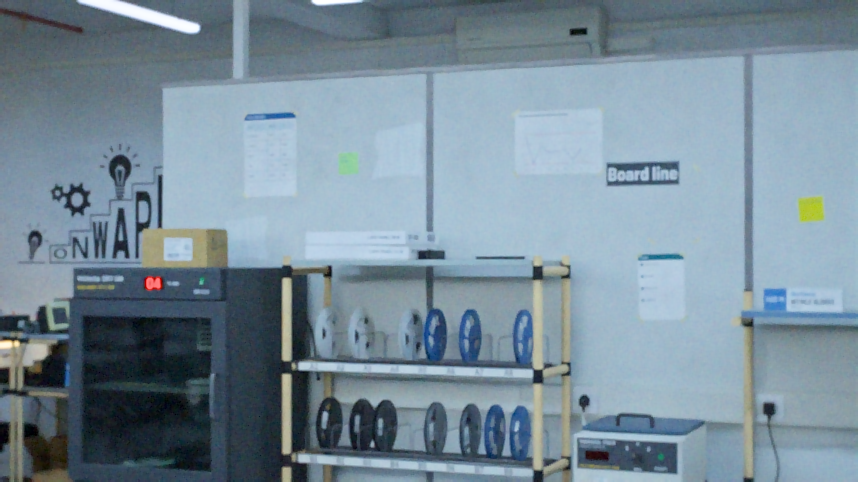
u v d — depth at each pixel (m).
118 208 8.560
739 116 4.150
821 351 4.048
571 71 4.357
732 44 7.095
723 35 7.113
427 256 4.236
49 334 7.393
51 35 8.727
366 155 4.633
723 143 4.168
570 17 7.217
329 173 4.686
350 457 4.281
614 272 4.295
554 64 4.371
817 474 4.049
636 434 3.802
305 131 4.724
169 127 4.939
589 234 4.327
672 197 4.226
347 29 7.554
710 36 7.139
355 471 4.635
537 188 4.396
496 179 4.451
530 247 4.403
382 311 4.603
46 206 8.775
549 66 4.385
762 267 4.118
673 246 4.223
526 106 4.414
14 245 8.870
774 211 4.106
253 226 4.799
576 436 3.804
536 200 4.397
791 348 4.082
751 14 7.029
